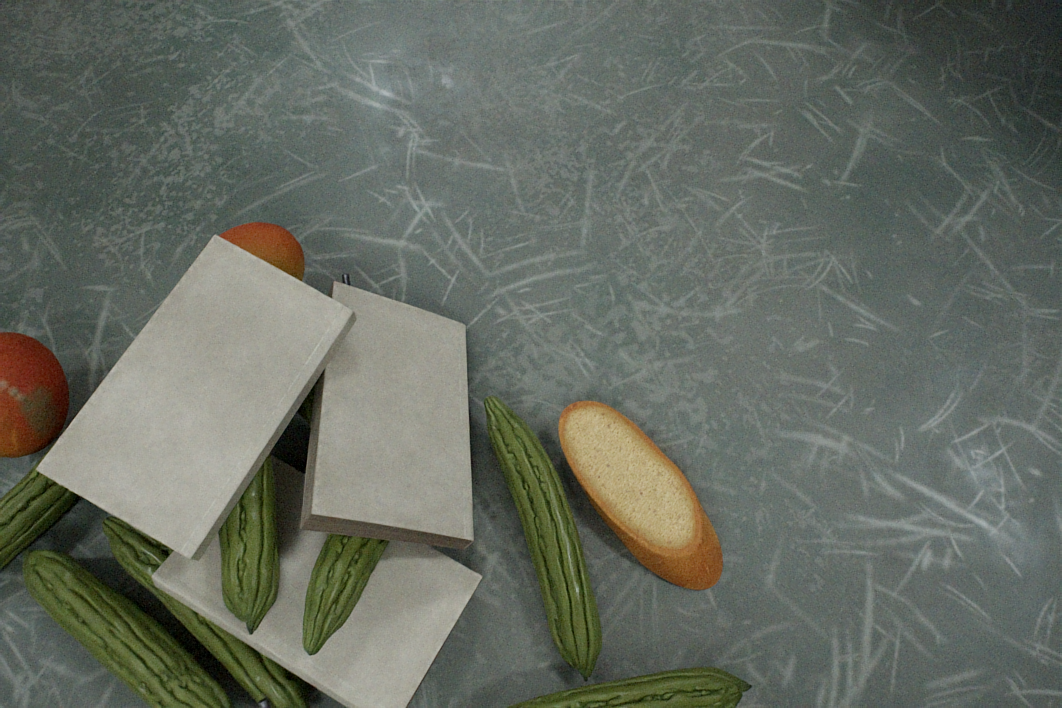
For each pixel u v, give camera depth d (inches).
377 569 18.63
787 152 25.66
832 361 22.60
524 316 22.92
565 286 23.37
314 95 26.09
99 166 24.68
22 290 22.82
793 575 20.08
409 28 27.43
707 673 18.01
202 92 26.01
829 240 24.30
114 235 23.66
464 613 19.48
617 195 24.77
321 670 16.96
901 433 21.75
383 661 17.29
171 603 18.18
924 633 19.58
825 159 25.58
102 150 24.94
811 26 28.00
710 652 19.26
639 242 24.08
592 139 25.66
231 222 23.97
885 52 27.59
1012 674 19.24
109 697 18.48
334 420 17.92
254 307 18.29
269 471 18.27
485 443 21.30
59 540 19.93
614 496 19.98
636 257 23.85
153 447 17.00
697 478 21.06
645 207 24.61
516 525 20.41
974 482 21.23
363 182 24.71
